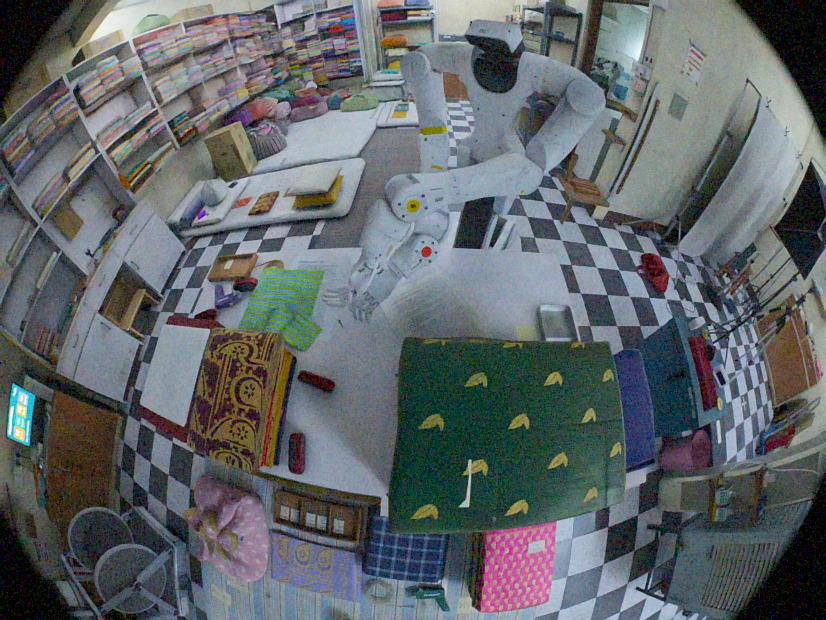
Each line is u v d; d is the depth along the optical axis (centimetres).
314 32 247.3
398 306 70.2
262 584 47.1
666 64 51.1
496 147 63.1
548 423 23.4
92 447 75.0
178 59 118.9
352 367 62.5
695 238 140.0
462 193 51.5
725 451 58.6
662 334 99.0
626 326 134.8
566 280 156.1
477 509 19.8
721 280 144.5
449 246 125.5
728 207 92.1
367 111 322.9
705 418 60.2
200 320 58.9
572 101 36.2
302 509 63.4
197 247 205.3
